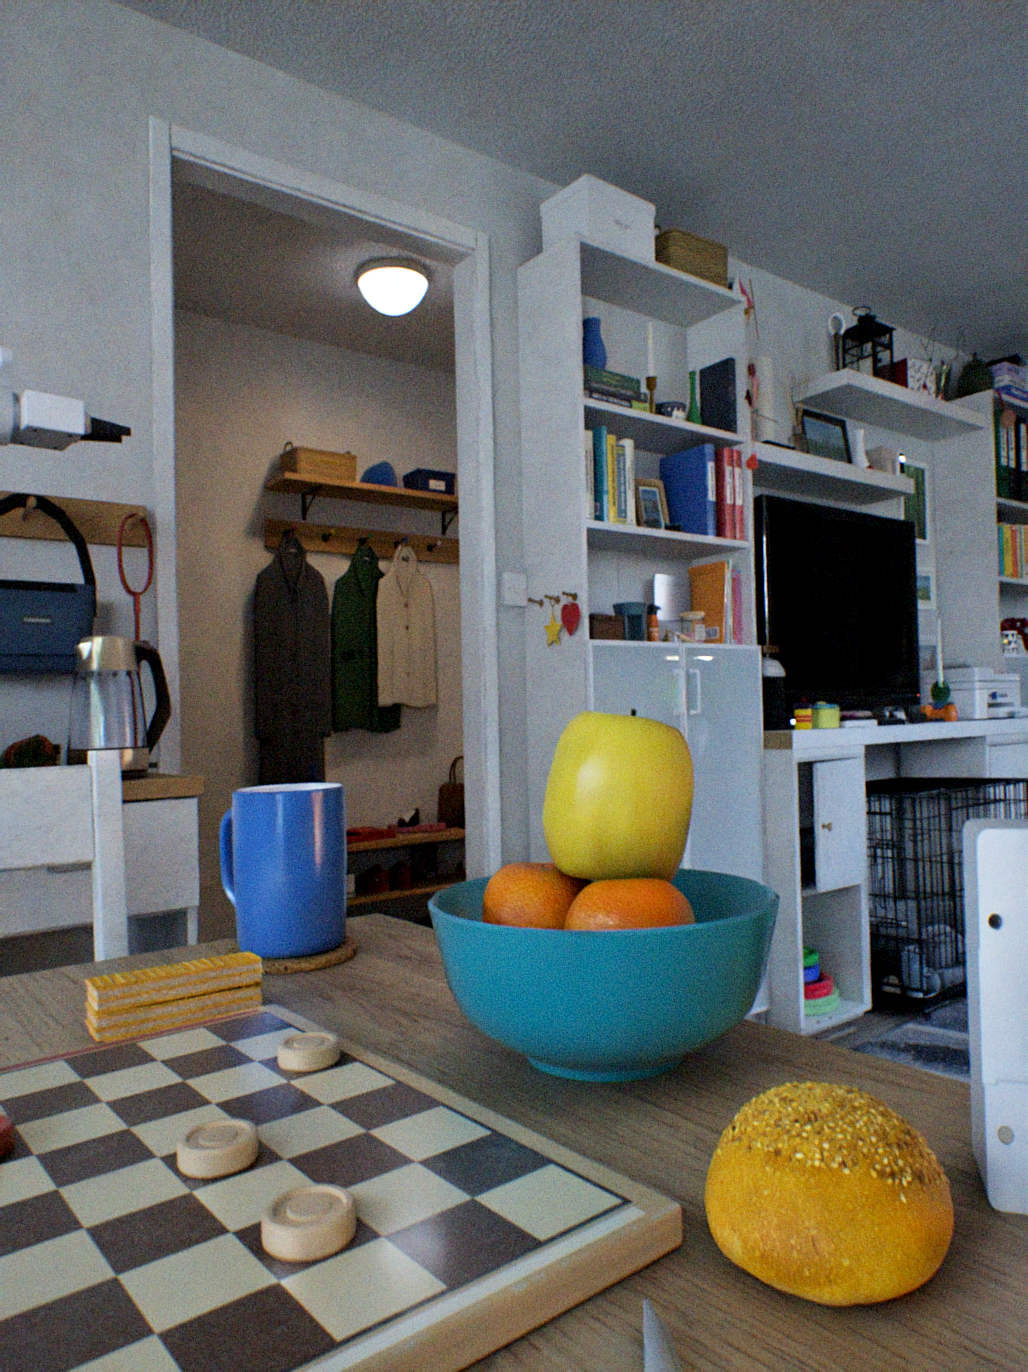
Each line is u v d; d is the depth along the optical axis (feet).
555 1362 0.810
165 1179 1.070
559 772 1.534
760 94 8.904
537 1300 0.854
